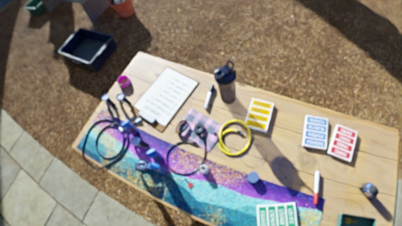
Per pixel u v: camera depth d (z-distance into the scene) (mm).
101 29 2579
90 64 2049
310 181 860
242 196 831
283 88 2035
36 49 2423
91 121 1022
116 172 875
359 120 1015
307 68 2167
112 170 879
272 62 2212
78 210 1364
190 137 981
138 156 923
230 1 2809
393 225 1297
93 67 2095
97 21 2688
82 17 2762
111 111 1058
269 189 846
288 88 2029
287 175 879
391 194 800
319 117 1033
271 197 827
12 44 2518
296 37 2418
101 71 2182
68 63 2254
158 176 874
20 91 2020
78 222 1310
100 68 2192
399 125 1770
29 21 2821
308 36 2420
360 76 2101
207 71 2157
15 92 2012
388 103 1912
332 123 1012
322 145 935
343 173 872
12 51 2426
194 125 1016
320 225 754
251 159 924
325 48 2321
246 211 796
